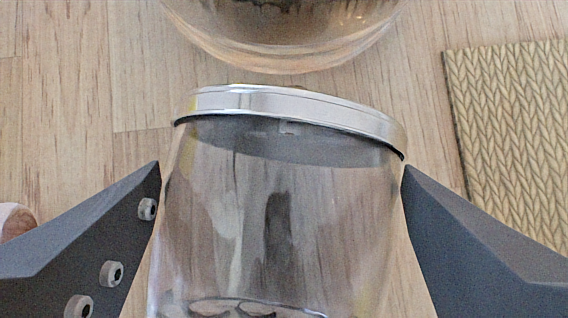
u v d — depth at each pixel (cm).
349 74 20.0
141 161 19.0
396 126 12.2
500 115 19.5
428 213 10.7
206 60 20.0
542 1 20.9
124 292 10.6
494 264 8.1
